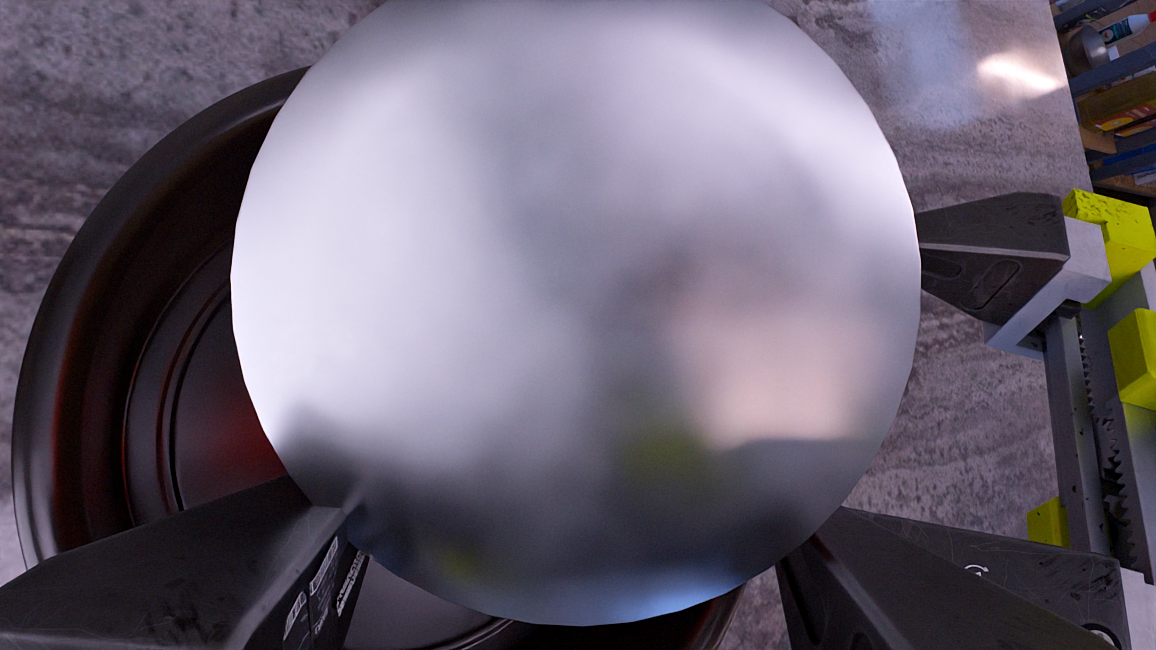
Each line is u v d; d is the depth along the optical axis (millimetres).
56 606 62
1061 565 136
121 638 60
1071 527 169
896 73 442
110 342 157
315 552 80
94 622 61
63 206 196
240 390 211
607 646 218
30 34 199
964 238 193
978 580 86
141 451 195
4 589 64
